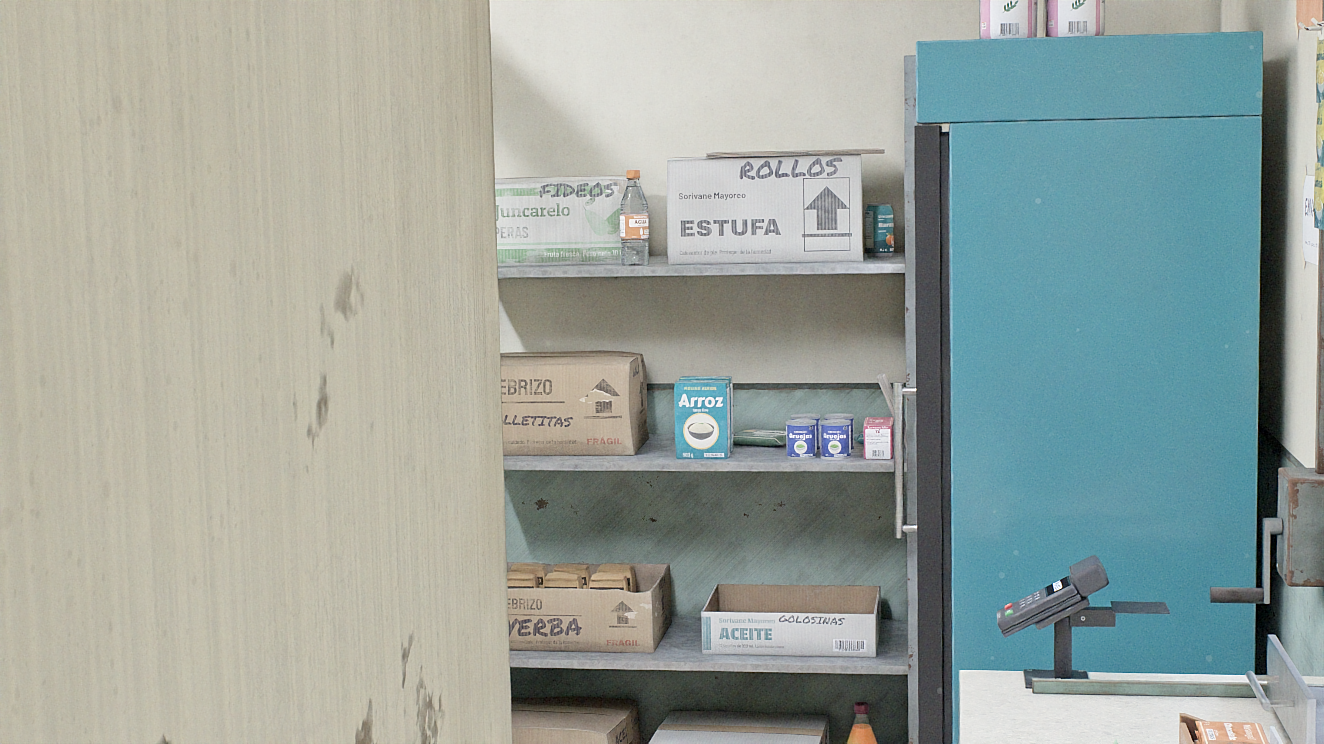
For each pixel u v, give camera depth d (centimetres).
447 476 21.4
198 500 14.4
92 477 12.7
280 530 16.1
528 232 456.4
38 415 11.9
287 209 16.3
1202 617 370.9
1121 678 315.8
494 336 23.6
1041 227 367.2
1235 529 368.2
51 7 12.1
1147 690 305.5
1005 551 375.1
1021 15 375.6
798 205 446.8
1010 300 369.6
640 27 484.1
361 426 18.3
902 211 479.6
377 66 18.9
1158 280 365.1
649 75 485.1
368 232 18.6
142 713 13.4
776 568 494.3
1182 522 369.5
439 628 21.0
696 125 484.7
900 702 493.5
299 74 16.7
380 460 18.9
